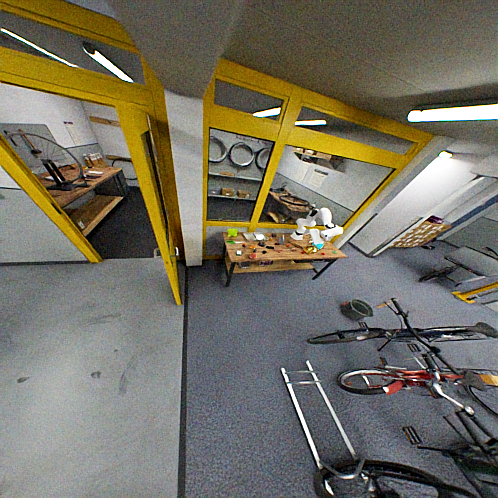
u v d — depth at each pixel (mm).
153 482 948
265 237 2158
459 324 2471
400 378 1251
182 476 980
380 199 2278
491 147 1743
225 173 4749
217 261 2692
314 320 2070
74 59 2244
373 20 533
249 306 2072
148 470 978
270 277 2596
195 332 1690
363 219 2533
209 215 4123
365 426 1316
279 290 2395
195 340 1626
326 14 548
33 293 1727
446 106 964
